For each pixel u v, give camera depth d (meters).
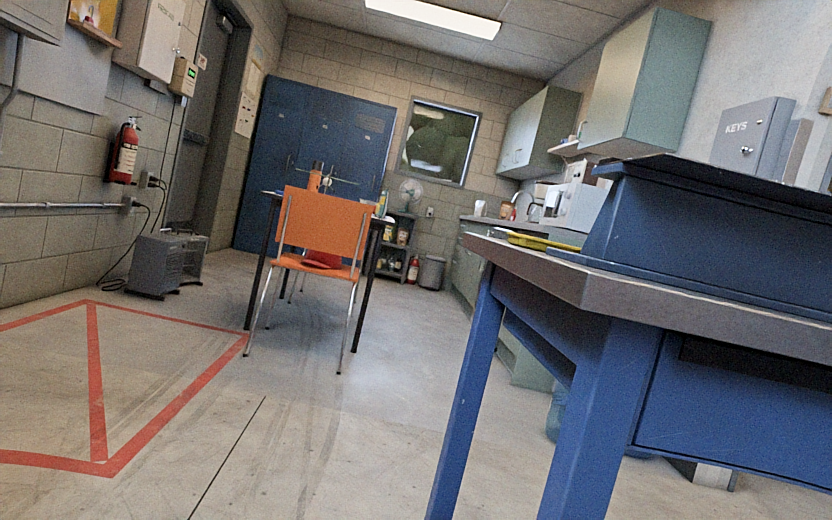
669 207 0.503
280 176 5.057
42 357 1.741
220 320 2.644
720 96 2.382
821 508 2.090
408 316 3.829
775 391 0.459
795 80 1.944
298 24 5.370
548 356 0.681
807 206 0.493
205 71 3.978
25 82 1.917
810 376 0.430
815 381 0.430
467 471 1.657
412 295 4.834
